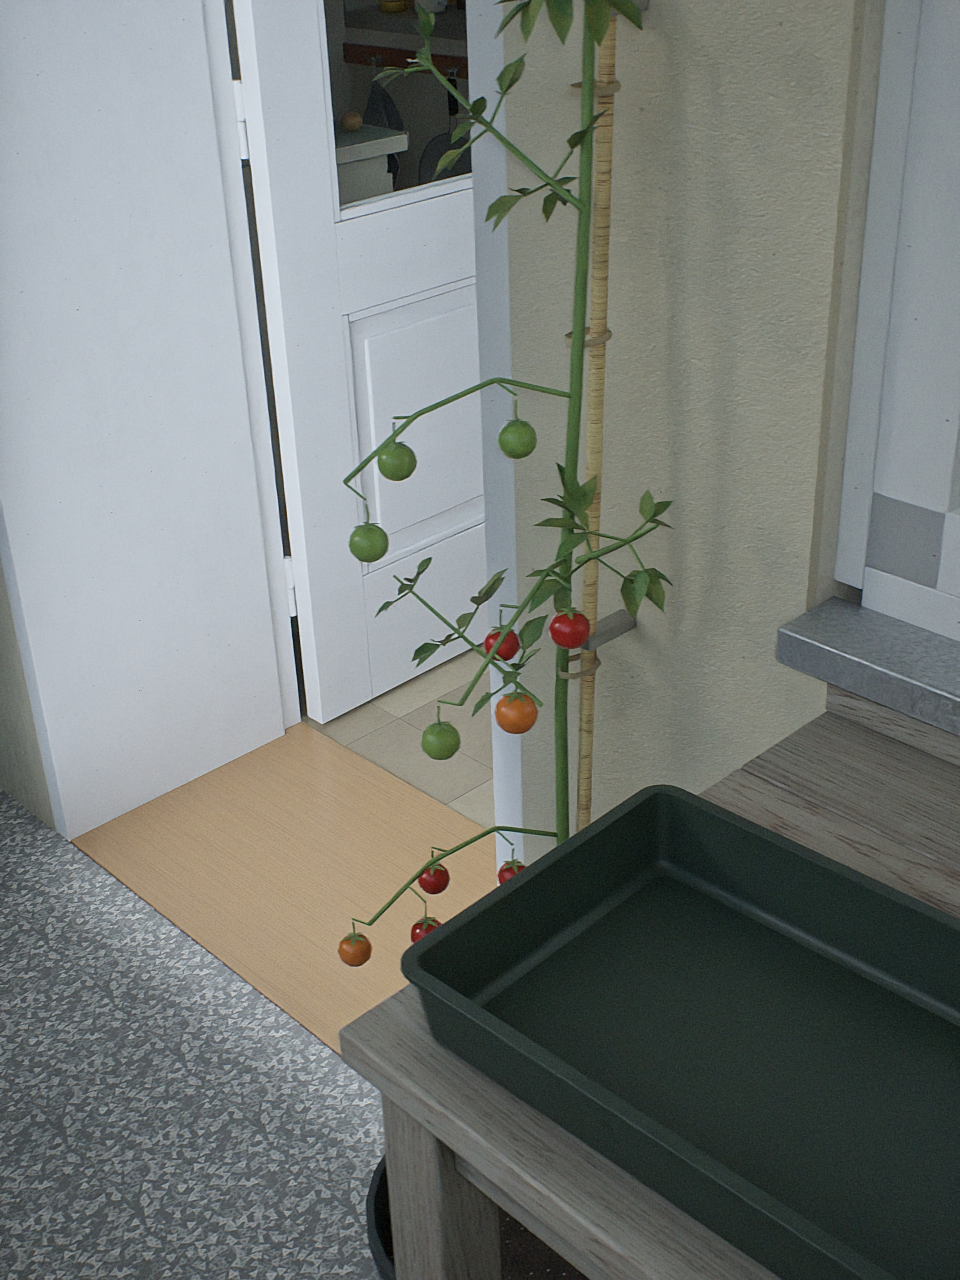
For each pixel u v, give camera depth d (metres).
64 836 2.377
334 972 2.078
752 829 0.906
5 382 2.044
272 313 2.297
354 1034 0.845
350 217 2.317
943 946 0.832
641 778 1.320
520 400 1.261
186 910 2.206
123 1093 1.905
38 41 1.926
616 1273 0.724
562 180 1.079
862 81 0.953
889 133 0.970
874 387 1.045
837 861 0.966
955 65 0.924
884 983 0.861
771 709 1.178
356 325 2.407
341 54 4.117
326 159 2.249
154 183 2.102
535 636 1.266
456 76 3.842
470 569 2.769
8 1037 1.999
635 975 0.875
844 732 1.097
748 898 0.921
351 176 2.656
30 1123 1.867
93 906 2.230
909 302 1.002
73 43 1.958
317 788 2.467
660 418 1.154
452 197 2.449
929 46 0.931
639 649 1.263
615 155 1.096
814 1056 0.815
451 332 2.551
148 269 2.138
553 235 1.168
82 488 2.179
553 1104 0.769
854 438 1.072
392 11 4.018
